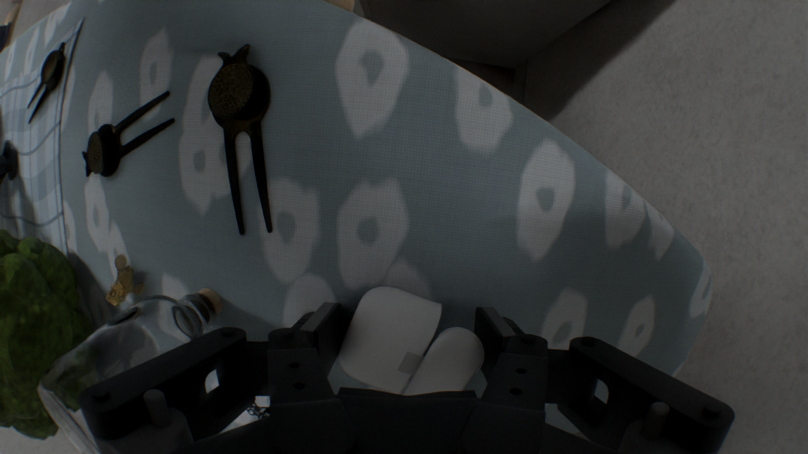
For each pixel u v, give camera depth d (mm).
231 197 125
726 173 207
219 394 76
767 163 154
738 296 177
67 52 102
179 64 112
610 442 57
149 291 136
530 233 129
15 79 99
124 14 103
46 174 119
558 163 123
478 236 129
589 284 134
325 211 127
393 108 119
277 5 108
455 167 123
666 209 299
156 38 108
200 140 120
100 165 113
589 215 127
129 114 116
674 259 133
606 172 126
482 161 123
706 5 197
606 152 441
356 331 118
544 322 138
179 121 118
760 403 114
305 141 121
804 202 113
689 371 214
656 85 315
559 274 133
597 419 69
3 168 100
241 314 137
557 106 634
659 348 145
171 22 107
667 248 131
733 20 165
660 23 287
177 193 125
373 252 130
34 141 114
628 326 140
